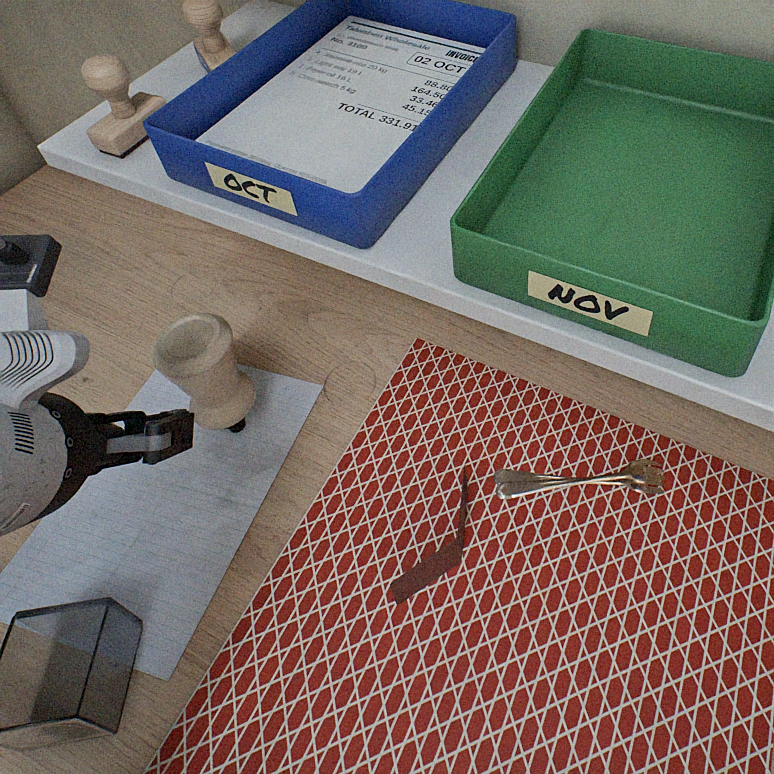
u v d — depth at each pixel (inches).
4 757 23.51
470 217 16.38
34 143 44.67
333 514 28.27
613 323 14.93
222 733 23.52
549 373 32.74
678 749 22.93
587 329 15.55
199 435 30.97
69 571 27.24
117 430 17.93
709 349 14.16
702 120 20.73
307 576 26.69
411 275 16.82
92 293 37.08
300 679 24.44
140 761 23.22
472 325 34.84
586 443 30.13
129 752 23.39
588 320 15.28
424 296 17.03
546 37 22.75
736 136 20.14
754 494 28.50
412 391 32.14
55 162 20.99
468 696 23.95
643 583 26.23
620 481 28.71
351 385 32.56
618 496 28.50
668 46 20.41
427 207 18.53
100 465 18.33
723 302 15.86
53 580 27.05
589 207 18.20
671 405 31.44
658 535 27.41
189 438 19.72
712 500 28.34
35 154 44.93
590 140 20.22
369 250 17.46
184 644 25.35
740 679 24.19
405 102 20.63
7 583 27.07
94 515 28.69
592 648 24.82
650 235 17.42
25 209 41.88
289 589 26.40
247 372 33.19
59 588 26.84
